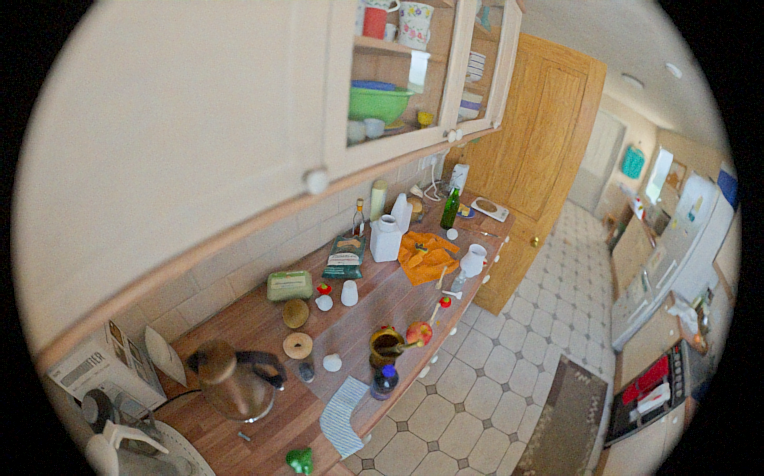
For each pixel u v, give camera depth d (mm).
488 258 1078
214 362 379
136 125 157
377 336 636
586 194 3895
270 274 797
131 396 324
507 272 1696
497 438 1111
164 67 150
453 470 967
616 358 1451
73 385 160
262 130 294
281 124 312
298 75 284
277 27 223
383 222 916
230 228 317
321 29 264
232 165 283
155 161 195
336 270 856
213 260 634
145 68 133
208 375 357
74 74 60
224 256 663
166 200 226
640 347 1118
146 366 444
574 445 928
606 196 3523
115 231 178
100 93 102
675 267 944
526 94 1101
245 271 755
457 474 943
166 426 368
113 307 182
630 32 519
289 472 387
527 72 1031
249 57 223
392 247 960
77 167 111
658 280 1163
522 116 1181
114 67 101
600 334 1709
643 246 1728
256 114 275
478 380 1463
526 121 1179
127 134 152
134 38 101
